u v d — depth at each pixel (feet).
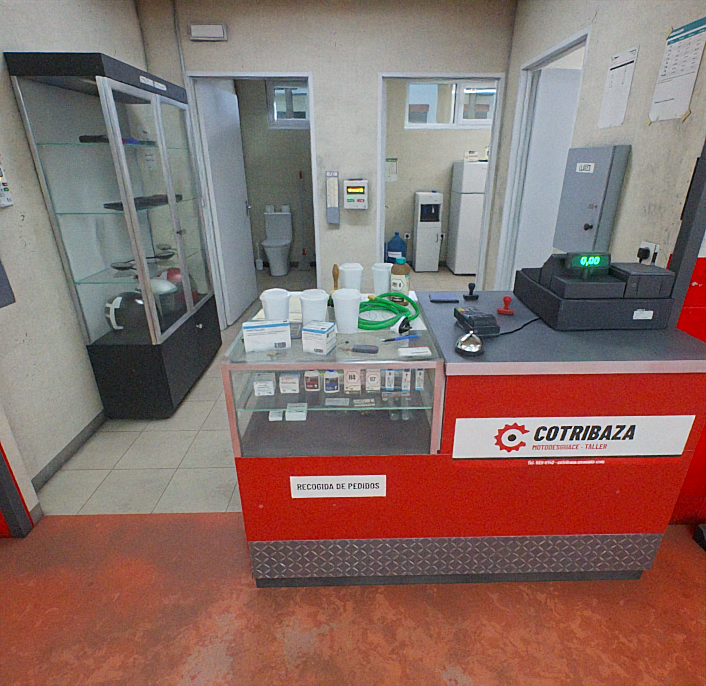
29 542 5.696
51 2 6.963
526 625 4.682
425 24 9.982
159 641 4.522
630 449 4.294
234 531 5.867
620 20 6.004
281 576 4.876
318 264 12.145
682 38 4.869
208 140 11.284
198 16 9.811
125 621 4.718
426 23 9.975
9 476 5.513
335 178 11.192
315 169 11.157
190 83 10.462
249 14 9.820
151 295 7.461
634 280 4.273
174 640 4.531
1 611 4.822
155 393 8.184
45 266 6.778
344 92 10.485
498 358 3.837
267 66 10.230
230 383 3.890
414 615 4.783
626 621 4.724
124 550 5.579
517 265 11.177
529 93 9.724
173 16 9.799
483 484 4.427
